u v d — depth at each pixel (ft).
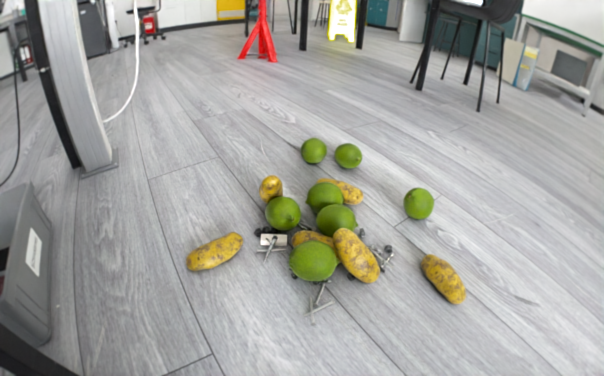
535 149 2.877
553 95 7.334
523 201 1.940
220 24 14.125
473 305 1.203
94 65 6.267
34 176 1.894
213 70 4.626
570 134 3.779
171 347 0.996
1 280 1.008
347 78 4.415
